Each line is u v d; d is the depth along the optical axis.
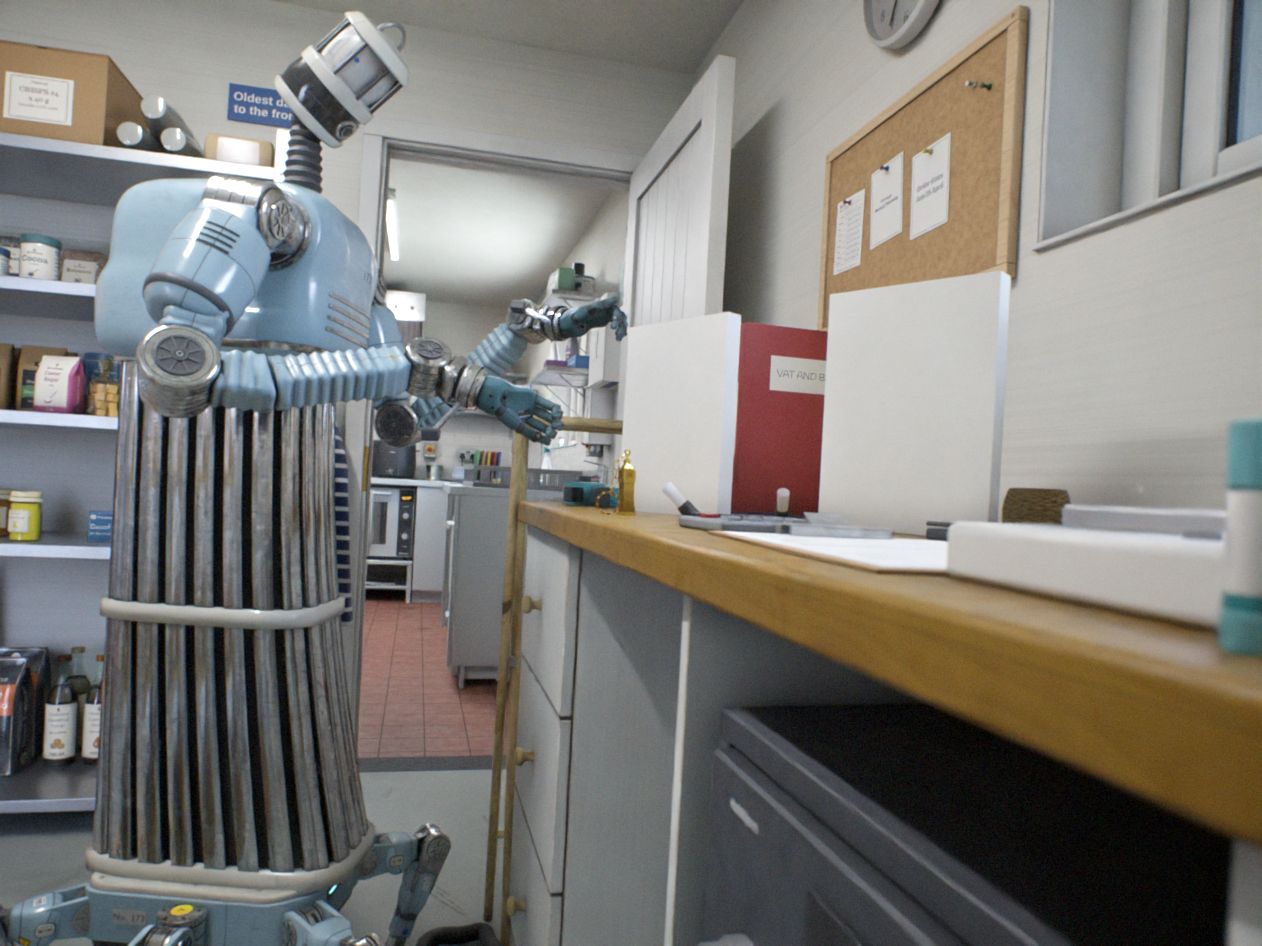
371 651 4.246
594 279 4.201
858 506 1.000
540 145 2.616
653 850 1.201
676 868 0.644
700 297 1.935
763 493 1.446
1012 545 0.374
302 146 1.347
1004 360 0.906
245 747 1.249
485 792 2.418
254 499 1.255
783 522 0.788
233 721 1.249
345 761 1.366
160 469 1.260
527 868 1.384
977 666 0.285
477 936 1.620
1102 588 0.319
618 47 2.602
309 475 1.321
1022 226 1.169
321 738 1.301
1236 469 0.235
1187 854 0.400
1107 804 0.464
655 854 1.202
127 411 1.267
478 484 3.666
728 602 0.514
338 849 1.298
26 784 2.019
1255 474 0.231
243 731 1.249
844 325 1.024
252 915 1.216
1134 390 0.969
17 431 2.281
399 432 1.573
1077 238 1.068
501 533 3.649
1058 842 0.408
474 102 2.580
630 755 1.191
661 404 1.267
